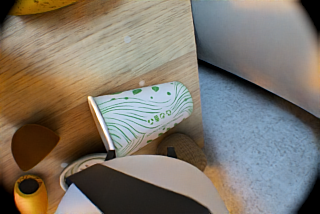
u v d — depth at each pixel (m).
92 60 0.161
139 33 0.169
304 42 0.160
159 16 0.169
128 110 0.146
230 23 0.250
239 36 0.249
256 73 0.283
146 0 0.154
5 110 0.142
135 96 0.159
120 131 0.137
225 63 0.355
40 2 0.095
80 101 0.177
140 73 0.194
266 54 0.224
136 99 0.156
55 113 0.170
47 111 0.165
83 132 0.200
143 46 0.178
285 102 0.403
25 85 0.141
